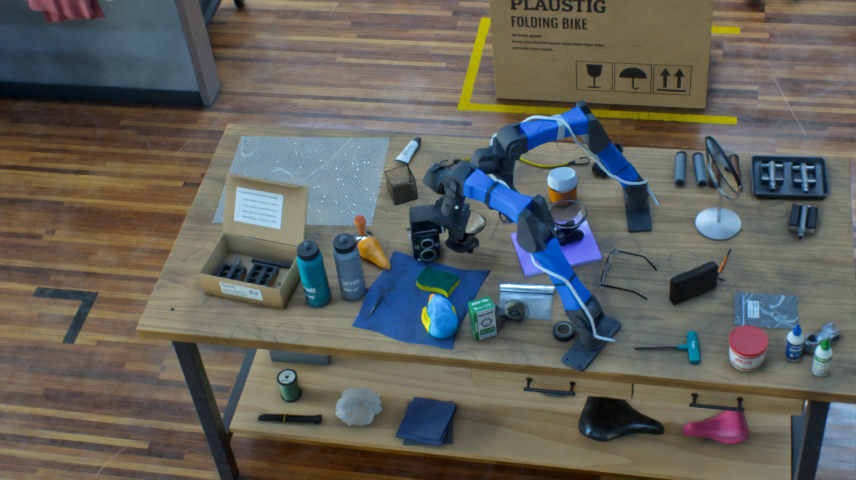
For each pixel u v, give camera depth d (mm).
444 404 4162
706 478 3909
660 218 3817
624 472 3963
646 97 5467
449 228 3575
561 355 3489
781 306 3538
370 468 4327
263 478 4339
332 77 5838
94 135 5703
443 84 5730
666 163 3981
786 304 3542
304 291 3668
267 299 3689
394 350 3555
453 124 5532
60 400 4658
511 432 4094
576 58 5392
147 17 5481
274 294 3661
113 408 4609
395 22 6089
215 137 5617
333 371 4335
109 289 5028
